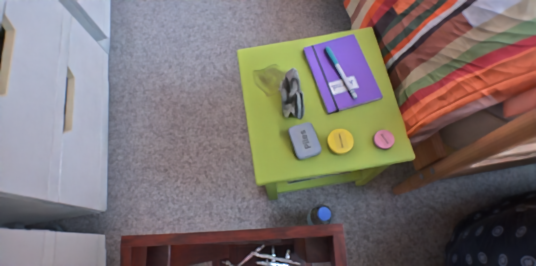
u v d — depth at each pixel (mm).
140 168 1086
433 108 609
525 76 493
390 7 724
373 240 963
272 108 721
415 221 974
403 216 981
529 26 496
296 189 931
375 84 710
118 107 1170
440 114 593
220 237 383
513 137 472
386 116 698
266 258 834
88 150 883
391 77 744
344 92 708
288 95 722
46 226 1032
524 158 684
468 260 660
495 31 527
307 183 931
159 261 411
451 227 962
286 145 689
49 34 796
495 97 533
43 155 704
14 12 688
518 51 504
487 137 528
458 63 581
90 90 946
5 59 655
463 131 673
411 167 1031
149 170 1081
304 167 670
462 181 1006
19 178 627
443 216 974
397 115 697
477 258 626
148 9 1317
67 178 773
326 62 736
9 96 636
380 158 667
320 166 669
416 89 663
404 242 956
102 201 911
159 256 413
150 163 1090
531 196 640
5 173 596
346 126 695
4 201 644
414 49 669
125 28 1291
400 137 680
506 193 986
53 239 692
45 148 714
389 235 965
